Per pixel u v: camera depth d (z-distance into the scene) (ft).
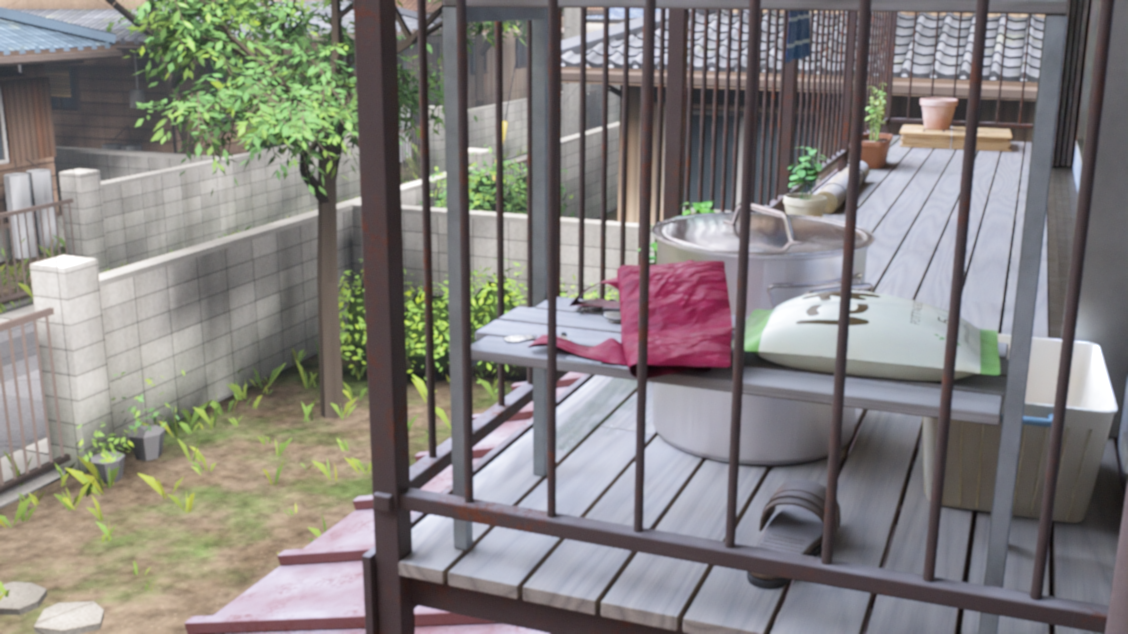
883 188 15.909
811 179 12.710
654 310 5.301
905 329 4.796
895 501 6.045
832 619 4.894
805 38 11.001
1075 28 17.510
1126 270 6.666
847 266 4.341
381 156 4.891
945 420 4.348
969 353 4.720
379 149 4.886
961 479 5.878
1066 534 5.674
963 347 4.737
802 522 5.613
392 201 4.977
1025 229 4.242
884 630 4.807
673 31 8.792
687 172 9.480
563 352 5.162
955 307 4.235
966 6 4.133
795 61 12.871
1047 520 4.299
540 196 5.938
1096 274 6.731
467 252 4.915
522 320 5.678
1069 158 17.979
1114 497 6.098
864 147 17.523
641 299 4.672
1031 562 5.390
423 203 5.383
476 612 5.401
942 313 5.045
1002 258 11.702
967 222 4.154
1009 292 10.350
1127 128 6.487
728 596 5.080
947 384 4.311
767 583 5.133
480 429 6.110
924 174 17.211
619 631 5.146
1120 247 6.649
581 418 7.204
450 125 4.977
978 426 5.760
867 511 5.926
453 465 5.388
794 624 4.854
